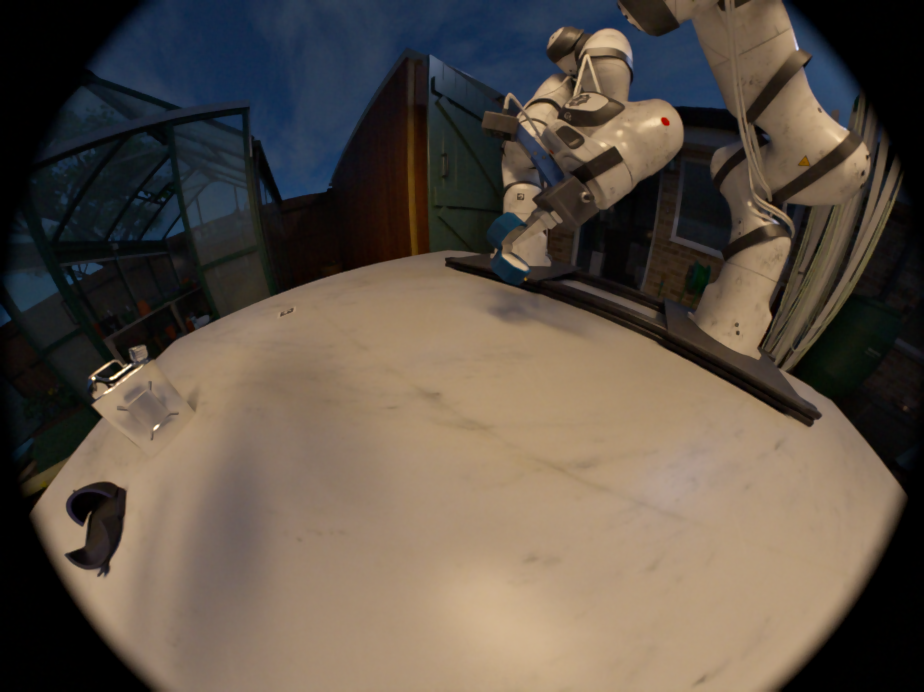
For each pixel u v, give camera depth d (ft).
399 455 0.452
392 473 0.408
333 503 0.317
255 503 0.249
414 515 0.326
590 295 1.184
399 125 3.119
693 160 2.831
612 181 0.502
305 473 0.362
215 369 0.644
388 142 3.664
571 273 1.820
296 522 0.252
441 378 0.702
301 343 0.886
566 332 0.962
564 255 8.750
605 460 0.404
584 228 8.270
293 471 0.357
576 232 8.273
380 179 4.593
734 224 0.451
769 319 0.384
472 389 0.657
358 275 2.059
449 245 4.553
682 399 0.517
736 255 0.479
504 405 0.598
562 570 0.209
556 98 0.872
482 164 4.239
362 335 0.947
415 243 4.762
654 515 0.245
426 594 0.187
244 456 0.341
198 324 4.710
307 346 0.863
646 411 0.511
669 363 0.710
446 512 0.337
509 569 0.228
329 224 10.424
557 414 0.555
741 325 0.515
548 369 0.731
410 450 0.467
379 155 4.182
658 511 0.249
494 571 0.227
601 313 1.114
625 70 0.348
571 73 0.670
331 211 9.932
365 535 0.272
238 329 1.067
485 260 1.853
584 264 10.386
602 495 0.328
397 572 0.217
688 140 2.370
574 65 0.586
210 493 0.208
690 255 4.406
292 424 0.482
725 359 0.514
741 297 0.493
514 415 0.564
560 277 1.889
